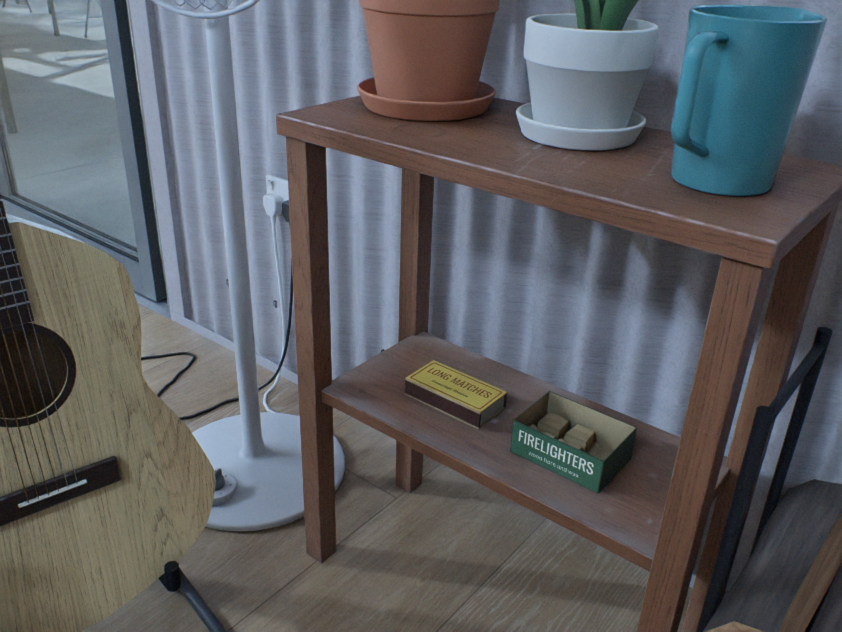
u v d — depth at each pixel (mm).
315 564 1238
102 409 902
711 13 722
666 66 983
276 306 1673
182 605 1159
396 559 1253
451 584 1211
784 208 687
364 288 1457
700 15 664
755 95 660
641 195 706
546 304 1207
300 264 1010
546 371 1259
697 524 767
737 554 1165
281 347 1695
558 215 1139
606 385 1210
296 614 1151
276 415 1561
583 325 1183
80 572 927
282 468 1393
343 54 1304
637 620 1161
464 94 931
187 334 1871
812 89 877
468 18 871
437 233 1301
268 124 1467
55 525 898
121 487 936
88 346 878
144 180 1855
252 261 1648
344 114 936
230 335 1824
